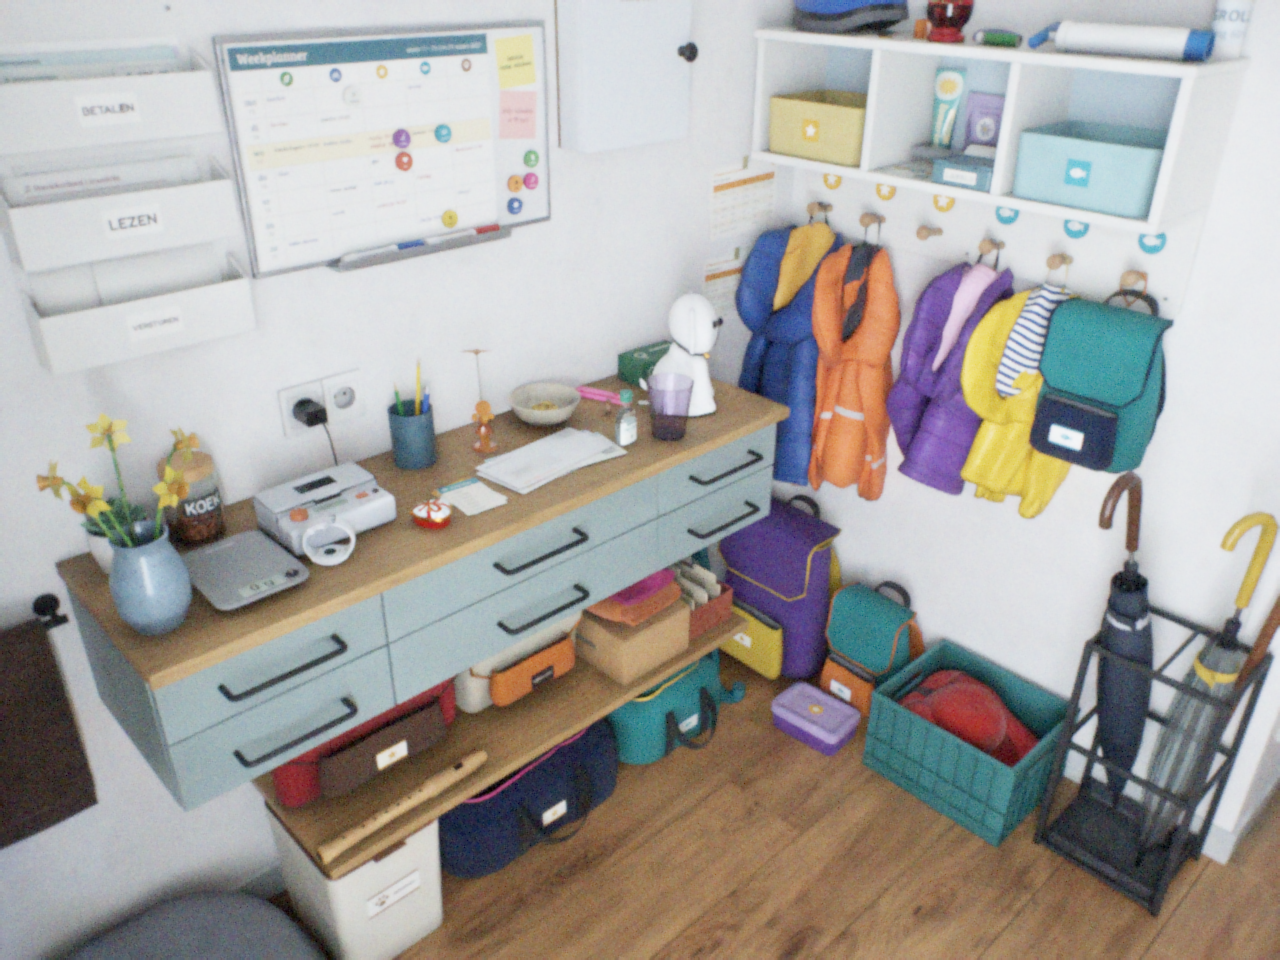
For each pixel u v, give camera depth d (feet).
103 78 4.017
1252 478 5.812
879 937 6.150
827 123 6.328
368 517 4.969
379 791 5.790
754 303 7.126
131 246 4.302
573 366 6.595
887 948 6.083
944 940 6.137
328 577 4.654
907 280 7.043
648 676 6.723
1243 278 5.520
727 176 6.969
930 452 6.550
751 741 7.643
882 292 6.762
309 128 4.821
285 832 5.702
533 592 5.498
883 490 7.780
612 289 6.596
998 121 6.133
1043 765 6.853
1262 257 5.422
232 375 5.025
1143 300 5.729
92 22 4.089
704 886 6.466
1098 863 6.471
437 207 5.447
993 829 6.751
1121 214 5.240
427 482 5.476
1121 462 5.879
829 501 8.217
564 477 5.547
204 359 4.900
